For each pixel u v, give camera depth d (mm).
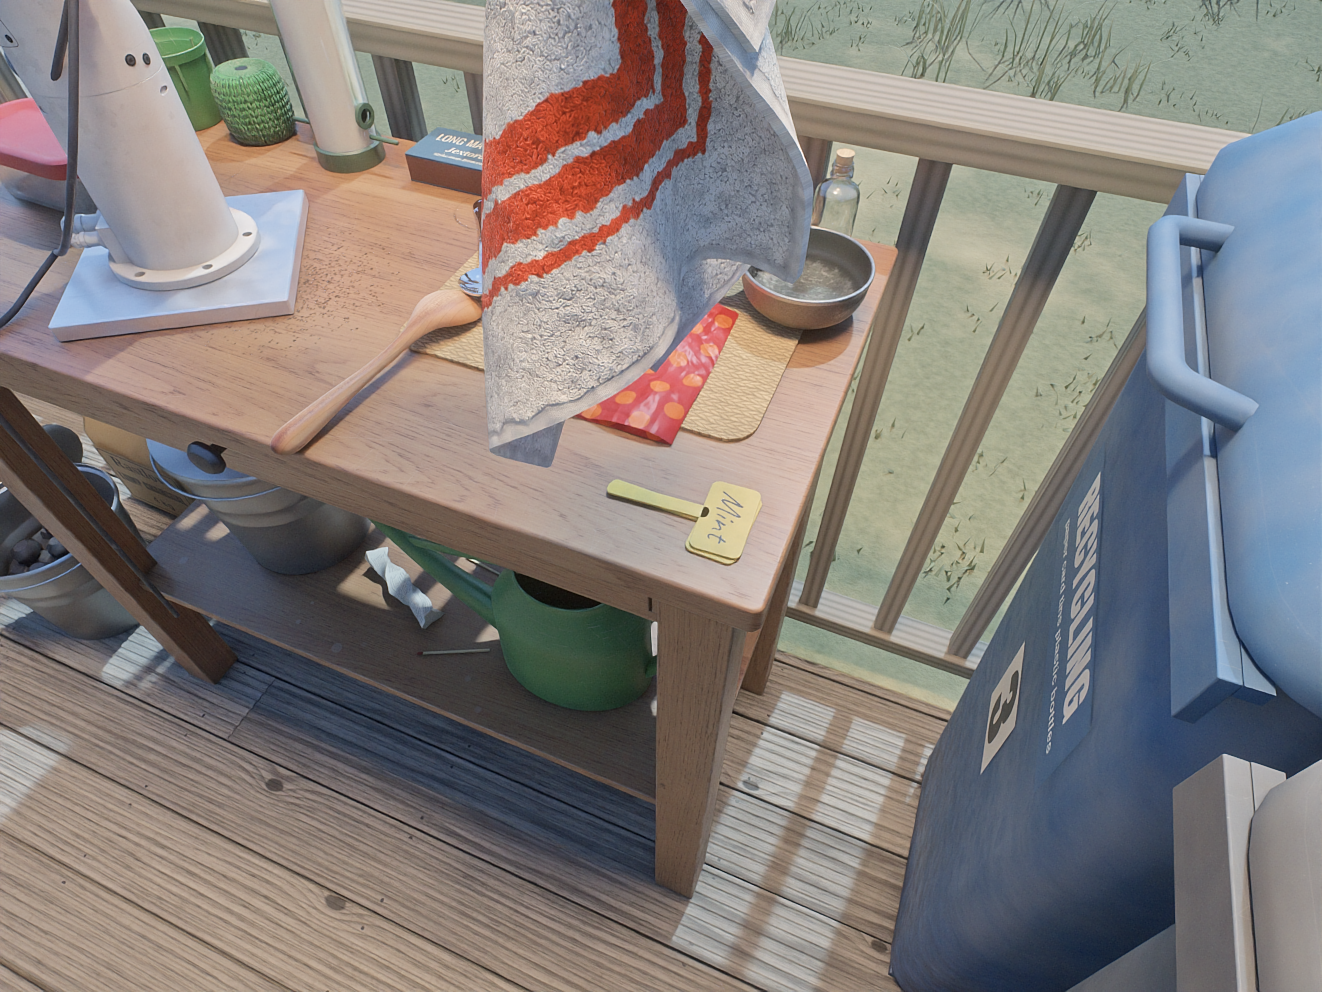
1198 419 433
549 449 454
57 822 1216
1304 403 366
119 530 1093
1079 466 909
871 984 1086
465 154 804
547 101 257
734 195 339
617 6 250
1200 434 424
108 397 625
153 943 1110
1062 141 654
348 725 1321
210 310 657
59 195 782
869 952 1109
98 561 1077
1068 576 704
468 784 1258
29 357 637
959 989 912
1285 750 355
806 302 619
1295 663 313
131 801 1238
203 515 1231
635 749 991
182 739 1305
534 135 264
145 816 1221
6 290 696
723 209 345
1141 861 487
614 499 544
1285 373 387
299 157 860
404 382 621
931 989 974
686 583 499
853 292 681
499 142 272
